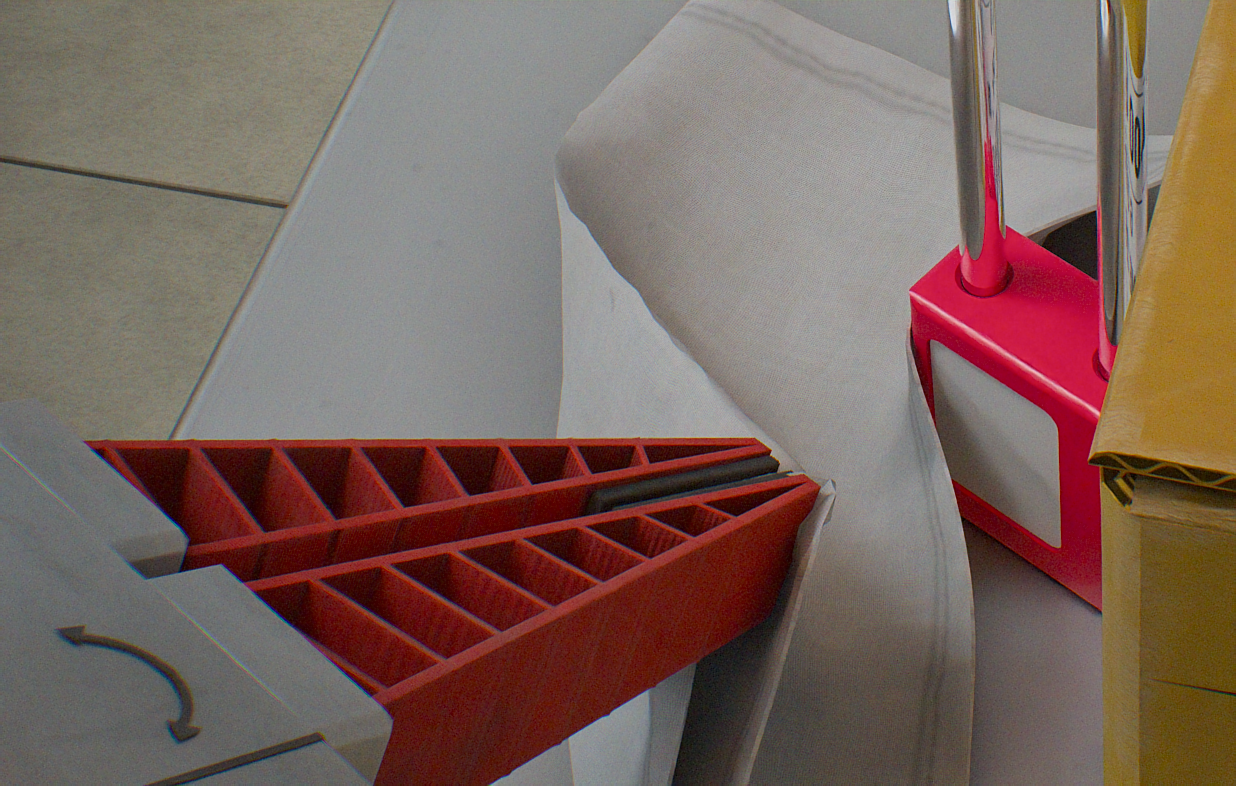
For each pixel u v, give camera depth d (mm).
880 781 411
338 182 501
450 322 479
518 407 467
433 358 474
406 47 521
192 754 257
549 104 510
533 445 354
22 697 256
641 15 523
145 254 1707
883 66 504
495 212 494
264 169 1745
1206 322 309
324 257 490
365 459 336
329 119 1769
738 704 380
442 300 482
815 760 416
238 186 1737
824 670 422
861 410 458
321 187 500
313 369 474
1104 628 325
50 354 1662
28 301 1689
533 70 515
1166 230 318
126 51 1817
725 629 366
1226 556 305
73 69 1809
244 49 1812
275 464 330
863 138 496
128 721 258
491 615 323
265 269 489
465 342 476
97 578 277
